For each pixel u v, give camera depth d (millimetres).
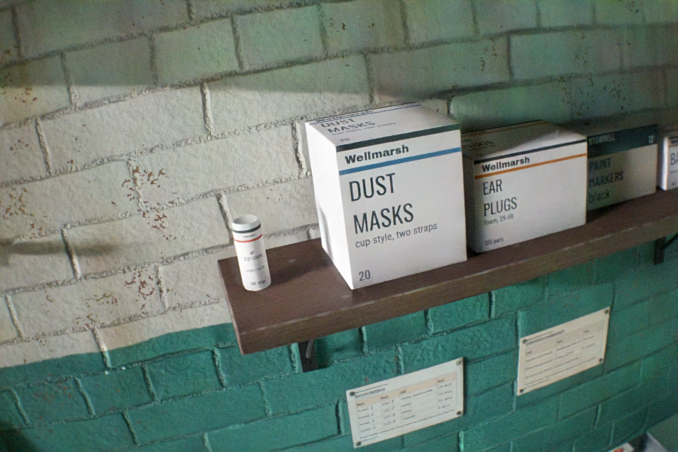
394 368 989
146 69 744
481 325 1005
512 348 1041
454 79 848
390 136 673
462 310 984
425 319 971
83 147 755
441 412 1046
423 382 1011
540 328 1043
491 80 862
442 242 734
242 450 973
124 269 823
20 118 720
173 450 942
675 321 1152
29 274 790
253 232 725
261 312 704
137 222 806
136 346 865
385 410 1012
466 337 1005
